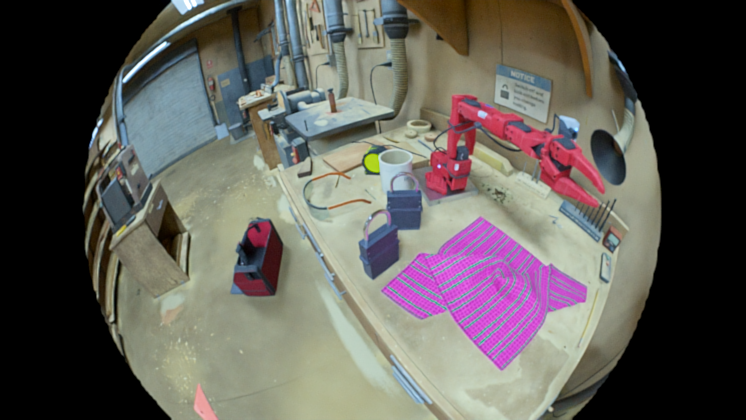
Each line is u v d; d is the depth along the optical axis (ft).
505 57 1.640
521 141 0.838
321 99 4.844
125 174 2.674
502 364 0.840
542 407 0.525
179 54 7.904
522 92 1.701
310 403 2.663
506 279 1.088
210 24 8.287
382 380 2.987
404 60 2.592
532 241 1.425
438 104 2.856
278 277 4.744
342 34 3.442
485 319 1.068
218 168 9.652
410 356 0.993
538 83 1.479
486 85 2.055
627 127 0.606
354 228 1.730
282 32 6.148
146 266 3.553
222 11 7.203
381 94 3.865
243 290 4.117
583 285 1.019
